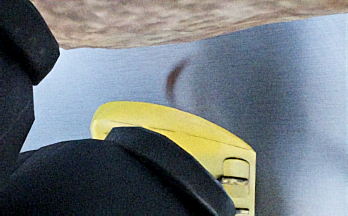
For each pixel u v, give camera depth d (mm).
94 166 53
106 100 427
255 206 454
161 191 53
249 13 177
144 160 54
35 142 536
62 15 193
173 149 54
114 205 50
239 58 332
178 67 361
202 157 314
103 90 419
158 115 307
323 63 307
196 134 306
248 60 330
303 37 299
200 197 54
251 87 347
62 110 467
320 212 420
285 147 378
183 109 394
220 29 190
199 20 181
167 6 178
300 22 292
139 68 380
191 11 178
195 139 308
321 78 316
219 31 193
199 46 339
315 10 174
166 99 394
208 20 182
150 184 52
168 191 53
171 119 306
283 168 398
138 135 55
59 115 476
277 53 316
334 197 398
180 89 379
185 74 364
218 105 374
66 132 494
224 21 182
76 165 53
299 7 172
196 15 180
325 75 313
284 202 431
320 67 310
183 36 196
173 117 306
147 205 51
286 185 412
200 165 55
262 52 320
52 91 451
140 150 54
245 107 364
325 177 385
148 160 53
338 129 342
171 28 187
